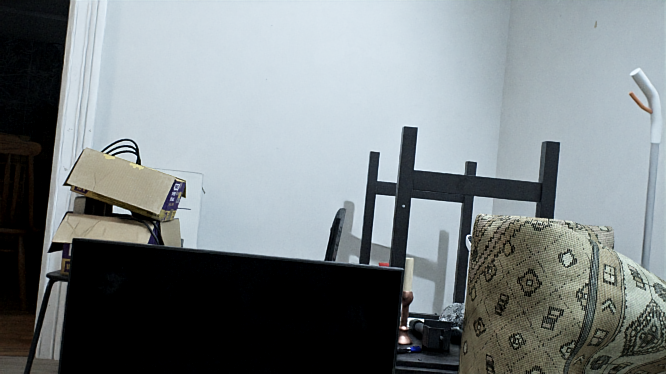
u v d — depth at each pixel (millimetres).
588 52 2613
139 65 2812
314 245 3007
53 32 6305
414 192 2805
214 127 2892
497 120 3248
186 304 1703
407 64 3127
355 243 3057
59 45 6318
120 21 2792
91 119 2718
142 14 2816
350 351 1717
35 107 6033
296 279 1716
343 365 1715
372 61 3082
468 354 1461
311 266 1718
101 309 1694
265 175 2950
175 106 2850
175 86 2850
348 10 3053
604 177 2440
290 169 2979
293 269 1716
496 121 3247
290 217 2978
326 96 3024
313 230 3006
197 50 2875
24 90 6012
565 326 1288
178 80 2853
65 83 2892
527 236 1346
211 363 1702
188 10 2865
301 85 2994
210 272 1708
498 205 3185
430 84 3157
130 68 2802
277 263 1715
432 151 3158
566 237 1331
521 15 3157
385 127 3097
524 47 3099
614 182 2384
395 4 3112
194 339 1702
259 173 2943
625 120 2360
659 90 2211
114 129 2785
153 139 2825
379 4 3092
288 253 2975
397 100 3113
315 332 1714
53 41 6305
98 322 1693
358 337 1718
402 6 3121
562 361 1299
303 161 2995
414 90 3136
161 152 2834
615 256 1376
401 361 1874
